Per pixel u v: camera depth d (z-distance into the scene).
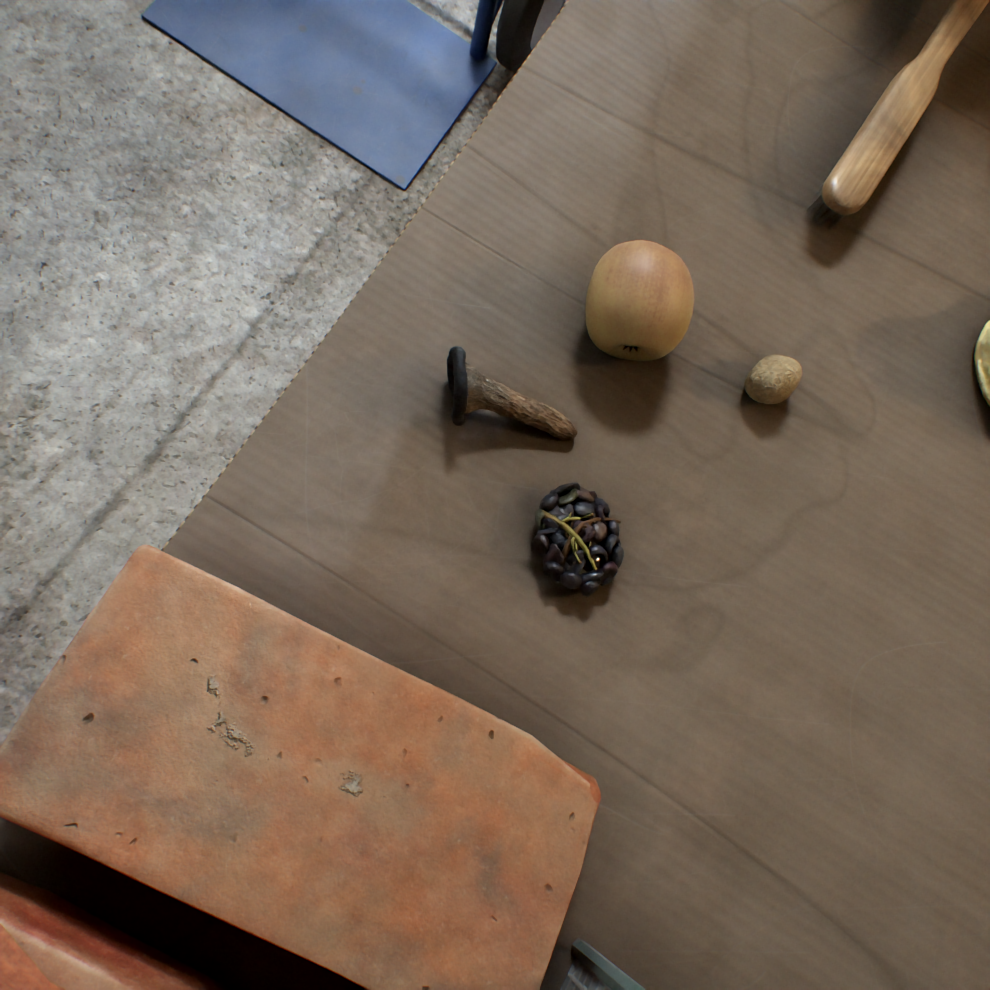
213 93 1.167
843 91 0.634
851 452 0.550
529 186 0.554
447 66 1.254
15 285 1.037
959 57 0.667
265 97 1.177
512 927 0.368
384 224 1.169
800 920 0.459
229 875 0.351
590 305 0.494
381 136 1.199
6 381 1.003
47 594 0.948
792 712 0.491
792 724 0.489
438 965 0.358
